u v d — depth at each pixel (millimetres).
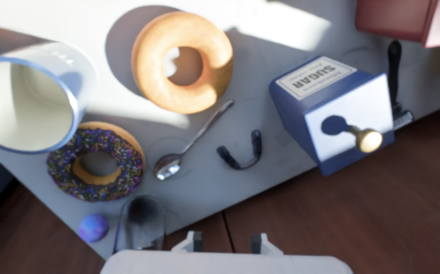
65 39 262
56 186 333
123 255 225
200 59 297
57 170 289
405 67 355
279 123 356
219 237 402
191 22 249
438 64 363
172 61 292
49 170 290
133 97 302
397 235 306
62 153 282
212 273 208
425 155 377
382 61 344
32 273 499
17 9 243
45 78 269
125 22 266
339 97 233
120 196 326
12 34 251
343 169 414
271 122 353
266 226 385
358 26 303
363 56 335
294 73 305
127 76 290
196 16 252
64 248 523
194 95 284
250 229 391
